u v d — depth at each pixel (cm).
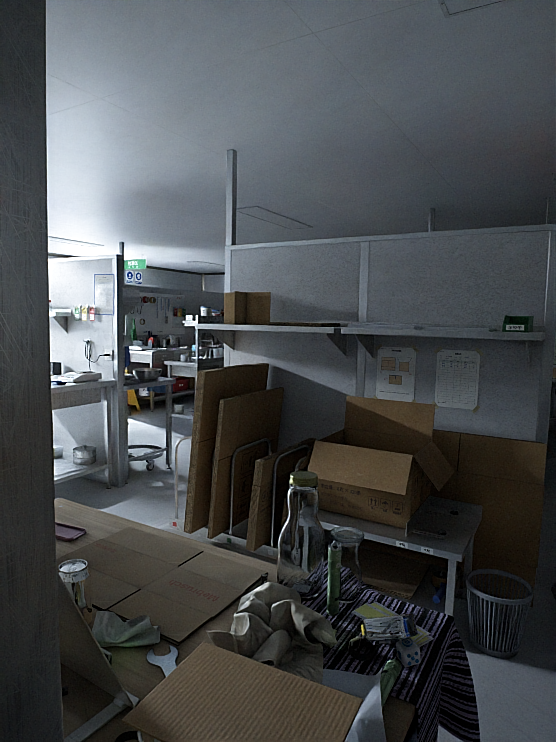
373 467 223.7
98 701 79.6
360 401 268.7
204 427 265.3
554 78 213.2
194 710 66.1
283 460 264.4
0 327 28.8
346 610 106.3
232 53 200.3
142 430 593.5
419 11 169.6
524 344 239.0
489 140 290.0
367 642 93.6
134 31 185.2
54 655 33.3
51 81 226.1
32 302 30.4
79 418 410.9
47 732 33.2
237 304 289.6
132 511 345.7
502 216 496.3
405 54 198.0
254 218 535.7
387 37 186.2
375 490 228.3
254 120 269.2
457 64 204.6
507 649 203.9
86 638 71.6
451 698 103.6
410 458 218.2
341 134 287.1
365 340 265.7
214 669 74.1
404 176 368.0
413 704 80.1
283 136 292.3
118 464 390.8
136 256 892.8
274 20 177.1
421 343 264.2
